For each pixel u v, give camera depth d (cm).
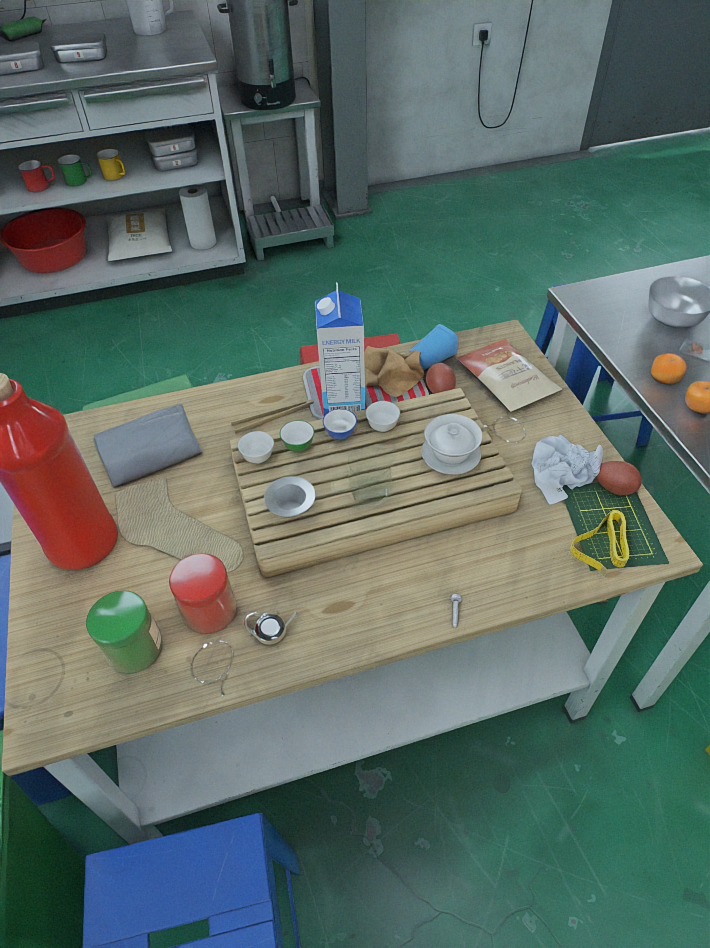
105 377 253.0
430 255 302.6
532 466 126.8
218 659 102.8
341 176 311.6
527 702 146.3
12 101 221.6
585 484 123.3
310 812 153.3
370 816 152.4
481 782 156.7
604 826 150.1
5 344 267.3
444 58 312.1
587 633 180.6
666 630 180.7
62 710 98.1
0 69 222.4
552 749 161.2
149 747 141.7
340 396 130.2
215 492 124.3
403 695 147.9
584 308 150.2
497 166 357.1
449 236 312.7
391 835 149.8
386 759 160.5
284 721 144.7
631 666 174.3
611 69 339.5
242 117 276.0
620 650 137.8
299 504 114.4
